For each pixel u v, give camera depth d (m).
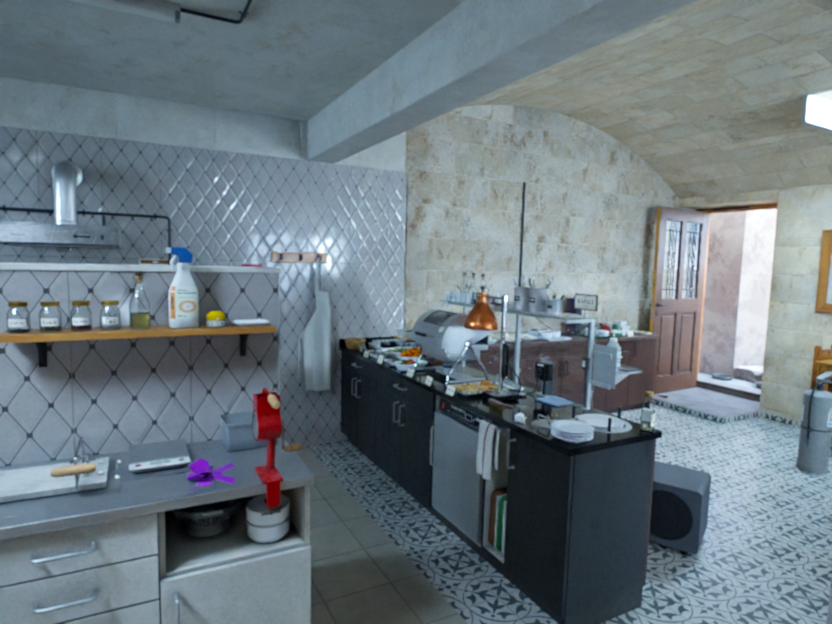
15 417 1.603
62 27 2.477
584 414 2.485
